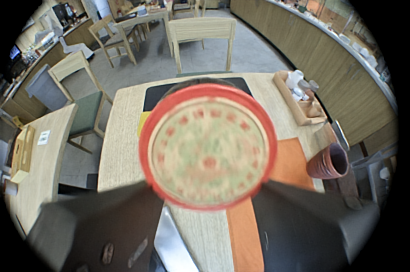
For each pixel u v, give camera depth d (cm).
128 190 5.8
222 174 7.4
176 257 19.5
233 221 23.7
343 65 70.2
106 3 323.2
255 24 207.8
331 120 108.8
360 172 79.2
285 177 27.0
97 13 345.8
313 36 94.2
